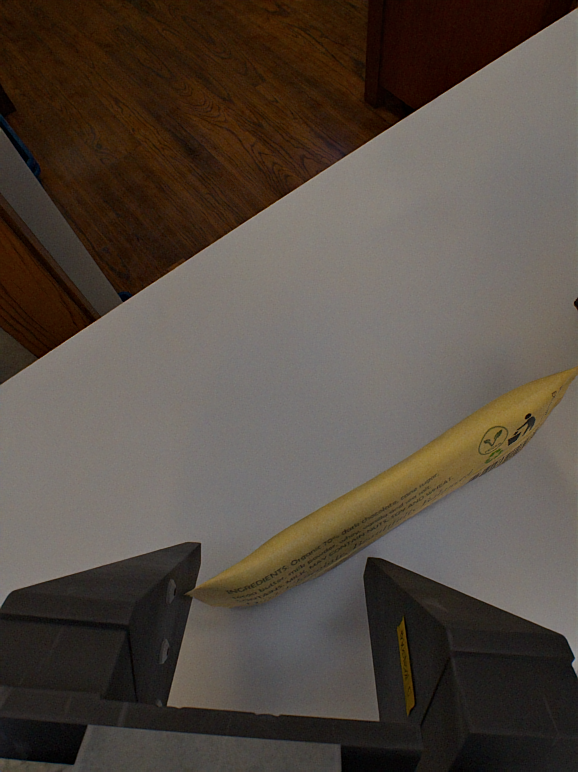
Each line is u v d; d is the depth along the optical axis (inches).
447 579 8.35
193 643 8.25
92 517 9.20
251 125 57.38
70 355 10.59
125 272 50.42
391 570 6.45
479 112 12.51
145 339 10.61
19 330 16.40
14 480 9.59
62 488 9.46
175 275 11.20
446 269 10.75
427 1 42.92
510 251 10.81
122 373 10.33
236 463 9.40
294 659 8.05
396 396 9.69
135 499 9.27
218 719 3.19
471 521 8.69
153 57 63.68
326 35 62.86
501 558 8.42
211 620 8.37
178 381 10.16
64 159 57.51
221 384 10.07
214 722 3.17
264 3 66.51
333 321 10.45
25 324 16.38
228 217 52.23
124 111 59.98
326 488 9.10
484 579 8.31
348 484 9.10
